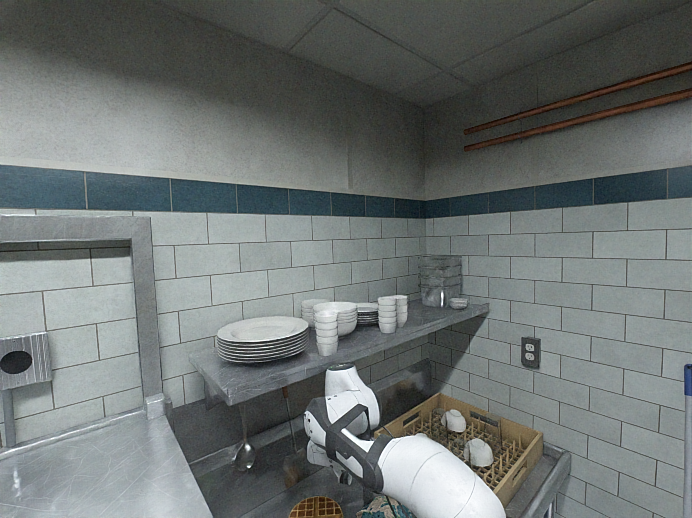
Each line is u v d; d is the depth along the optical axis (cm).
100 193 80.9
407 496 47.5
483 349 150.9
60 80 75.0
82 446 69.1
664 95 95.7
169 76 90.4
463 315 130.9
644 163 102.7
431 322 116.2
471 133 148.9
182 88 92.8
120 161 83.5
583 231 117.2
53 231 70.0
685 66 91.4
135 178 85.8
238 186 104.6
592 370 117.5
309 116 122.0
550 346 128.3
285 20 97.0
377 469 51.0
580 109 115.3
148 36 86.7
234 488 102.8
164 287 91.1
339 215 132.8
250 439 107.8
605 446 115.3
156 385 84.1
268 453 110.6
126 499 54.2
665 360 101.5
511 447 132.5
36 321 73.4
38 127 72.8
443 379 169.5
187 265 95.0
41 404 74.2
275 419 115.5
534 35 107.4
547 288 127.9
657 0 90.6
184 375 95.1
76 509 52.1
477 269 150.9
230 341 84.6
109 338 82.8
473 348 155.0
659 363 102.7
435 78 136.5
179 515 50.8
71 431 73.0
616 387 112.0
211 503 98.0
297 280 120.3
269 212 112.1
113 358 83.5
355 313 103.8
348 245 136.5
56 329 75.8
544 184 126.3
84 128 78.4
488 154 143.3
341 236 133.8
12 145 70.0
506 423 138.0
